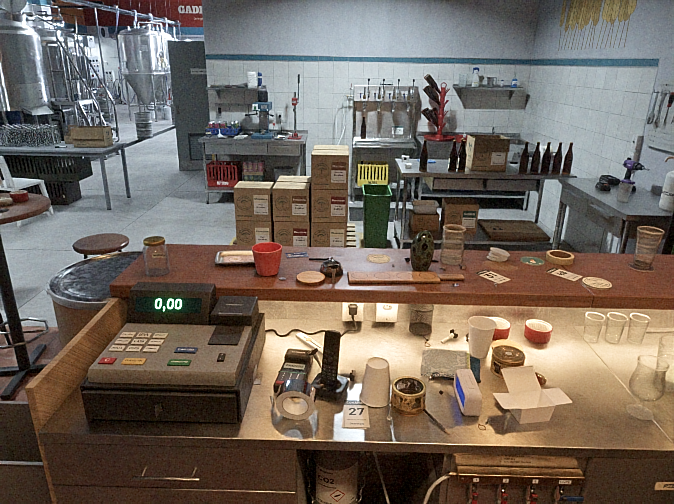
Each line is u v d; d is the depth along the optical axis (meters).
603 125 4.705
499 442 1.250
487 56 6.550
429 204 5.184
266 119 6.531
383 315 1.766
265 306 1.813
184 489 1.321
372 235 5.003
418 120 6.852
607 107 4.641
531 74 6.548
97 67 9.874
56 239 5.272
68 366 1.394
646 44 4.060
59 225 5.710
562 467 1.295
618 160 4.436
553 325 1.816
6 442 1.876
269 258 1.735
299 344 1.668
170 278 1.740
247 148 6.353
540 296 1.670
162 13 23.049
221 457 1.280
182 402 1.267
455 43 6.503
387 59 6.587
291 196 4.426
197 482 1.256
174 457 1.283
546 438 1.266
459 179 4.710
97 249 2.933
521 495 1.330
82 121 9.455
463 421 1.322
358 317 1.771
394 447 1.249
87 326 1.520
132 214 6.155
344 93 6.747
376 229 4.977
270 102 6.450
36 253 4.888
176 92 8.101
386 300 1.686
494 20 6.399
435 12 6.380
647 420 1.336
